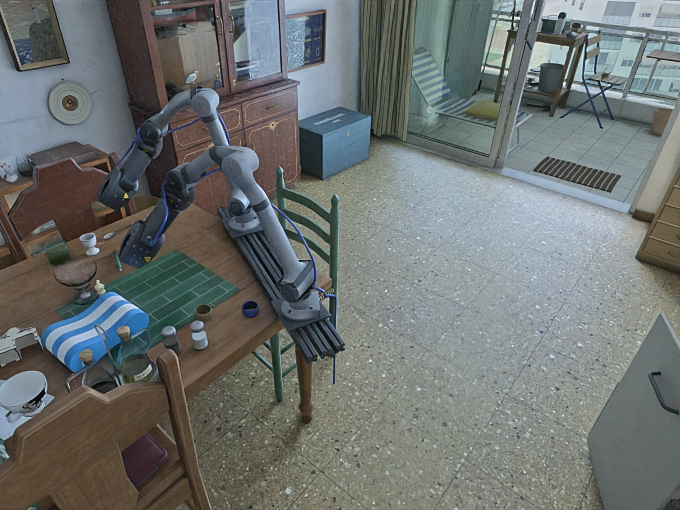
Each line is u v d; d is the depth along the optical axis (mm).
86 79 2466
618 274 2786
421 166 3978
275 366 1852
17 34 2146
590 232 3167
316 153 3635
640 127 4882
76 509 964
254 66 3050
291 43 3470
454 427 1912
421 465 1775
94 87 2513
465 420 1940
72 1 2280
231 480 1712
